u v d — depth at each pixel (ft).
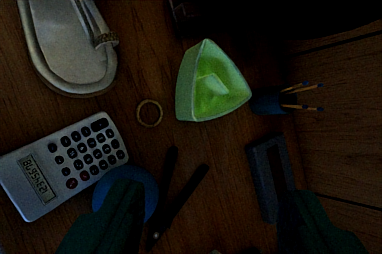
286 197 0.344
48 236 0.856
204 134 1.187
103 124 0.913
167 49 1.090
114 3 0.974
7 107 0.799
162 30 1.078
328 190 1.484
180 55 1.123
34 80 0.837
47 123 0.856
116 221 0.267
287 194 0.341
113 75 0.909
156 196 0.871
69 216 0.890
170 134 1.096
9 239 0.800
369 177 1.268
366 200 1.317
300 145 1.546
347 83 1.214
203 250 1.181
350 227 1.442
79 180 0.856
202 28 1.137
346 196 1.402
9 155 0.737
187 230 1.137
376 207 1.285
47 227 0.854
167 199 1.087
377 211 1.289
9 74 0.802
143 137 1.033
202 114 1.101
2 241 0.791
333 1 0.742
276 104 1.181
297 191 0.336
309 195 0.324
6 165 0.729
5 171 0.727
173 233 1.101
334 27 0.762
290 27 0.876
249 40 1.337
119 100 0.983
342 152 1.342
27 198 0.755
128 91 1.002
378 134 1.173
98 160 0.899
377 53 1.078
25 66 0.824
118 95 0.981
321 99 1.345
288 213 0.329
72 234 0.244
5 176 0.727
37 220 0.839
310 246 0.251
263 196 1.305
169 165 1.053
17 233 0.811
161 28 1.076
